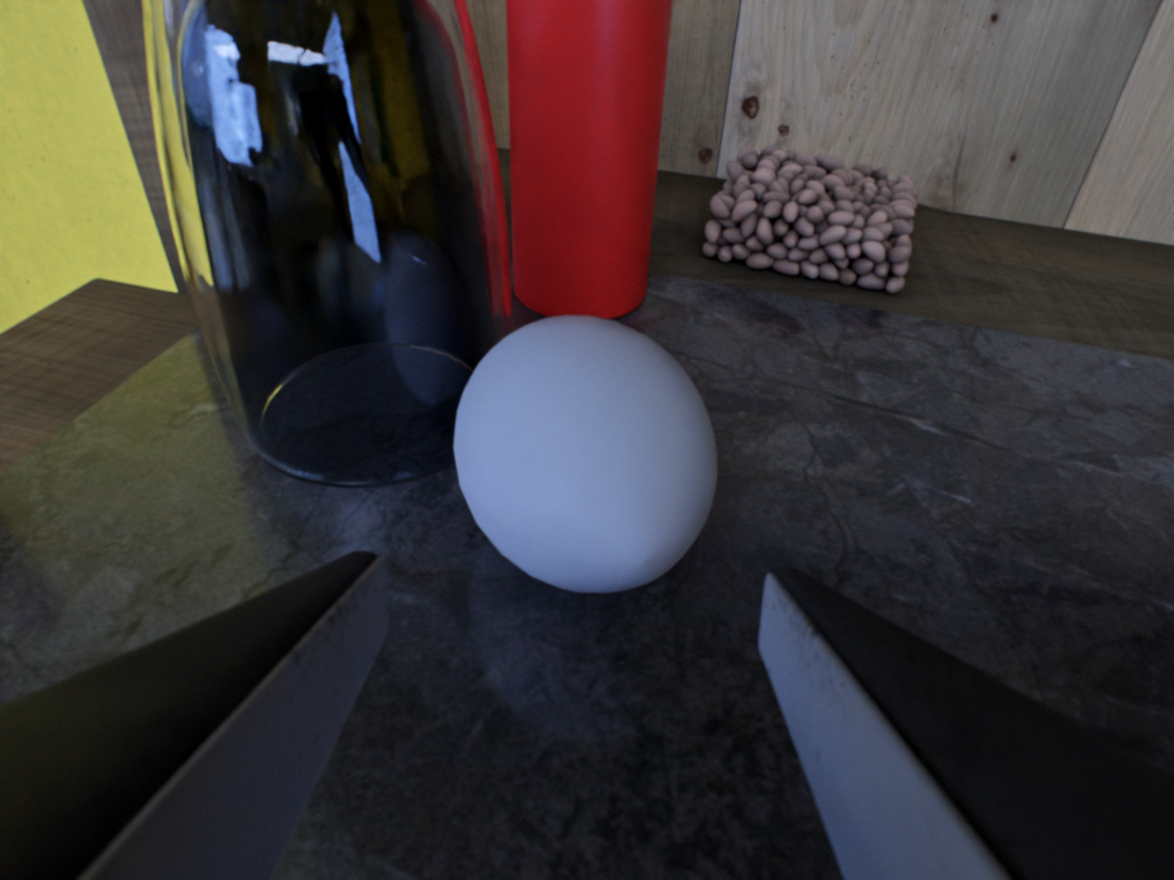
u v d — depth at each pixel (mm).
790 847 150
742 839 151
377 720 168
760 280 343
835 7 373
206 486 222
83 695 59
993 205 409
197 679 62
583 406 160
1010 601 202
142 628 183
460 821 151
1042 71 366
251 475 226
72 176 648
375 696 172
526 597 196
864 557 212
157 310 299
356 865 144
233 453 234
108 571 196
